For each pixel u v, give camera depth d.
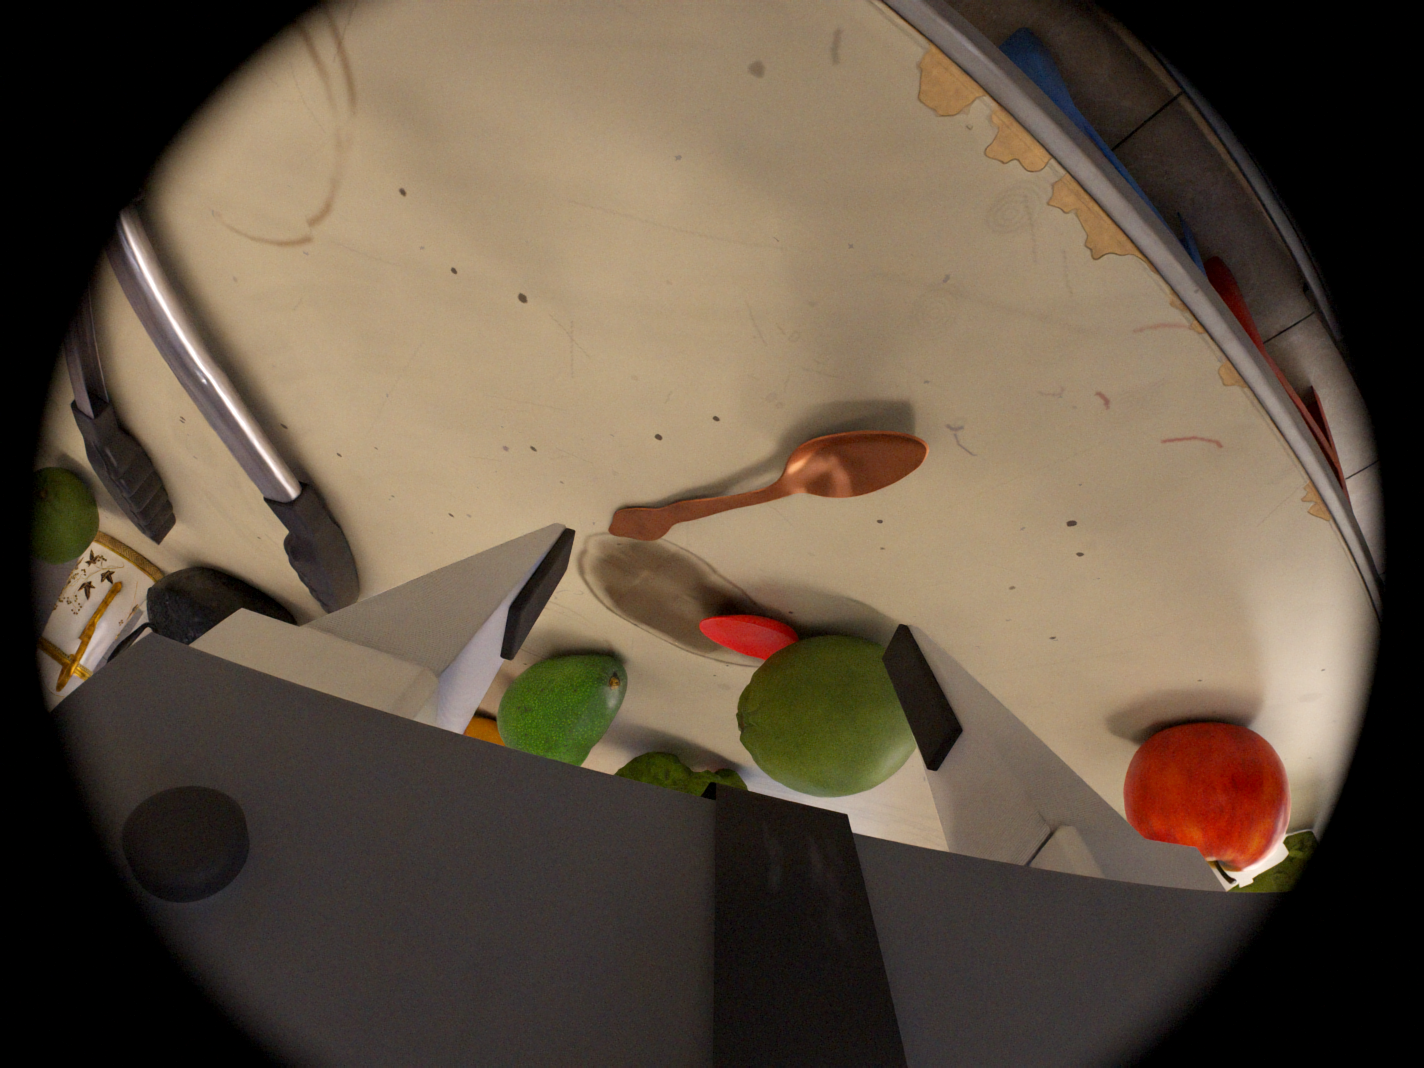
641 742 0.457
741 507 0.173
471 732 0.481
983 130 0.087
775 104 0.092
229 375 0.189
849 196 0.102
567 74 0.094
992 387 0.127
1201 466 0.128
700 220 0.112
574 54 0.091
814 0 0.078
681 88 0.093
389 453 0.206
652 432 0.165
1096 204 0.091
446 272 0.136
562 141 0.105
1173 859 0.060
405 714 0.050
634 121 0.099
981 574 0.183
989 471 0.147
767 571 0.211
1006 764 0.076
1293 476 0.121
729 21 0.083
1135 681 0.213
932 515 0.166
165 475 0.272
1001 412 0.132
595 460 0.182
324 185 0.121
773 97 0.091
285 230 0.133
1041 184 0.091
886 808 0.453
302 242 0.136
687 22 0.084
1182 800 0.204
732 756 0.427
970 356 0.122
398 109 0.104
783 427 0.152
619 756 0.516
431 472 0.210
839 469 0.157
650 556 0.221
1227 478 0.128
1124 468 0.135
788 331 0.129
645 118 0.098
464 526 0.237
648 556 0.221
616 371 0.150
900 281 0.113
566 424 0.171
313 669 0.050
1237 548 0.145
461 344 0.154
